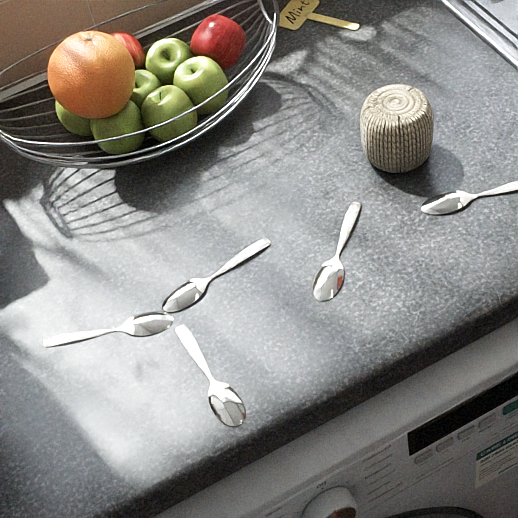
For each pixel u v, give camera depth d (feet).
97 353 3.491
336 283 3.506
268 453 3.294
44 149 4.161
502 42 4.129
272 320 3.471
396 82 4.105
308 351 3.373
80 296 3.657
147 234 3.794
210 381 3.346
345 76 4.170
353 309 3.451
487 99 3.972
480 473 3.986
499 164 3.757
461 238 3.571
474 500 4.123
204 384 3.352
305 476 3.391
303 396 3.270
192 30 4.497
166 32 4.514
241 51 4.061
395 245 3.594
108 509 3.124
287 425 3.243
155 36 4.508
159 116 3.882
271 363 3.365
